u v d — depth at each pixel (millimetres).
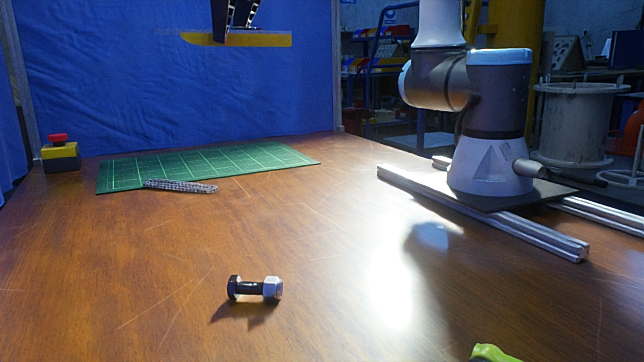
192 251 564
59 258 558
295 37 1255
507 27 2007
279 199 751
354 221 644
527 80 629
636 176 1428
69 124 1088
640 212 1223
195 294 463
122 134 1151
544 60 2127
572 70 3739
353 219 651
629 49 3727
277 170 934
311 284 475
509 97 625
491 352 326
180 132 1192
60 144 986
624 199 1227
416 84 746
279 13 1228
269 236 602
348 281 478
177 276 502
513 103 628
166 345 383
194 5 1137
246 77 1227
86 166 1027
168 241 597
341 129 1332
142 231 634
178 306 442
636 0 5222
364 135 4092
